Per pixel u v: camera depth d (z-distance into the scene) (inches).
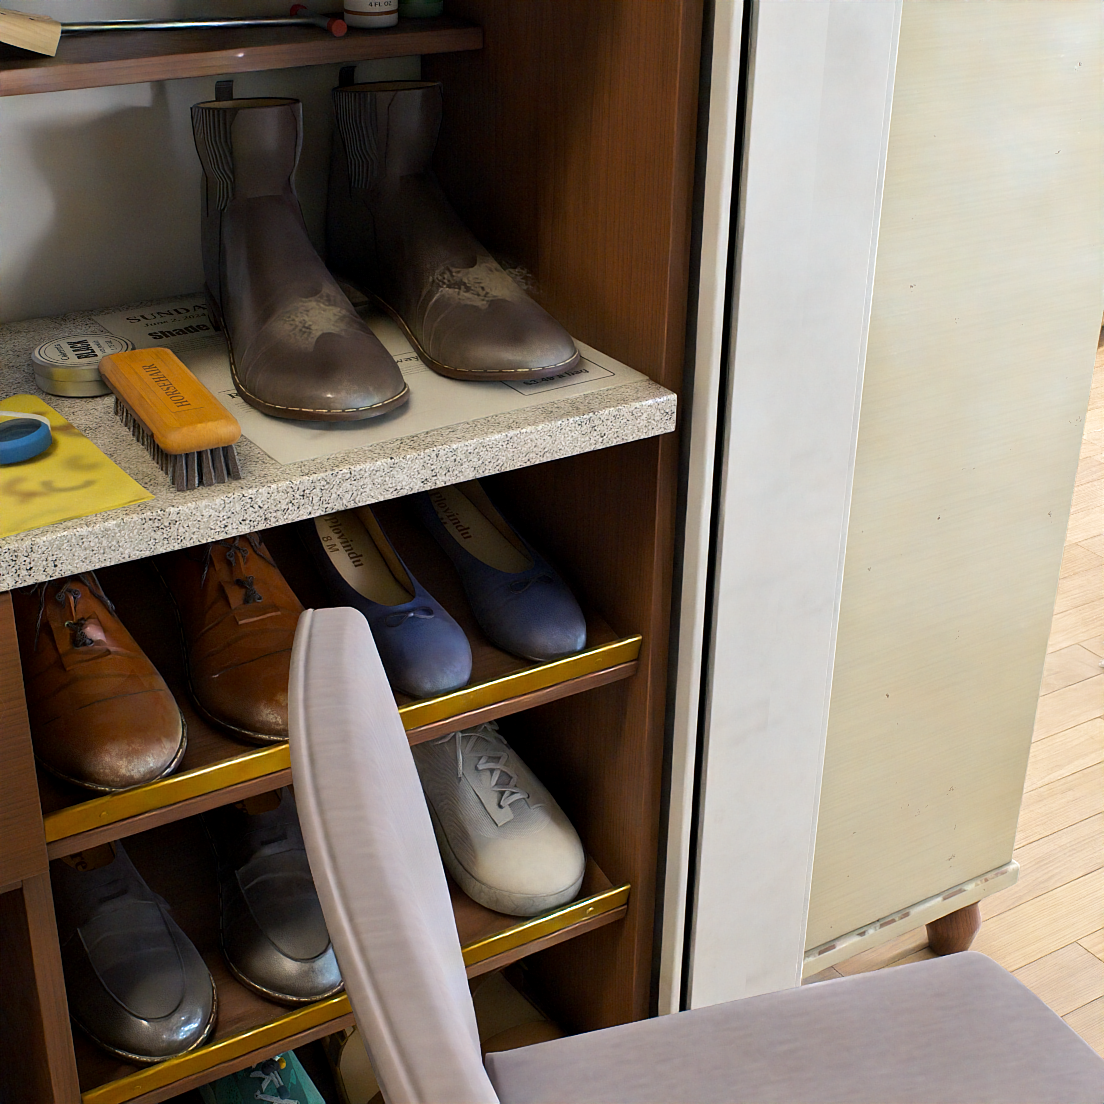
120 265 55.13
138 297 55.88
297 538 56.87
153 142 54.14
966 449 64.69
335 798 31.41
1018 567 69.24
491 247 56.79
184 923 55.71
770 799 57.70
